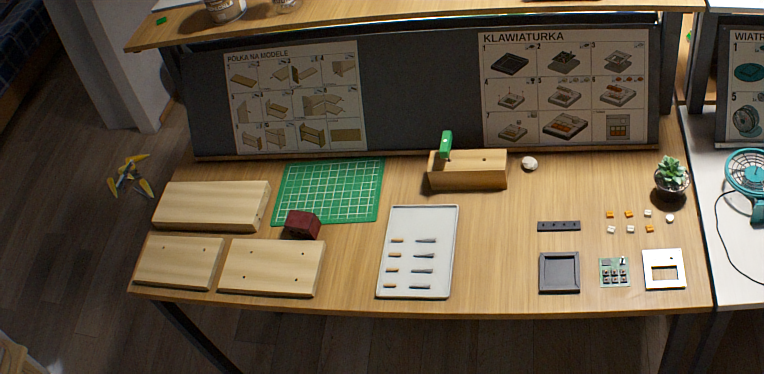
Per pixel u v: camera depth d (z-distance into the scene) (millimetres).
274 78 1512
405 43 1499
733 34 1514
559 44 1513
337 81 1524
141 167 2564
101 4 2156
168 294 1270
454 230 1429
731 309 1311
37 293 1992
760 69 1546
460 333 2045
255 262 1332
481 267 1364
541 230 1431
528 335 2045
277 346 1969
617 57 1528
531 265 1369
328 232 1422
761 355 1978
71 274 2091
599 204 1488
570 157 1593
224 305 1282
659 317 2092
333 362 1944
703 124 1677
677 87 1782
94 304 2002
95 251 2193
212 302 1274
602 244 1409
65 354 1809
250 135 1563
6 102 2779
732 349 1999
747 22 1576
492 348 2009
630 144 1602
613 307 1296
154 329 1960
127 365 1832
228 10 1272
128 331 1937
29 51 2976
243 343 1964
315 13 1301
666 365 1594
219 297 1278
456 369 1951
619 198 1501
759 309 2103
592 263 1374
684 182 1459
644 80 1549
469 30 1494
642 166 1572
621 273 1347
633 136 1598
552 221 1444
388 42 1496
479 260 1377
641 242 1412
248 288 1281
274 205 1477
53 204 2374
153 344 1914
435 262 1368
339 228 1432
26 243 2184
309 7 1321
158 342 1923
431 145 1591
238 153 1579
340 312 1285
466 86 1542
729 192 1509
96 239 2241
